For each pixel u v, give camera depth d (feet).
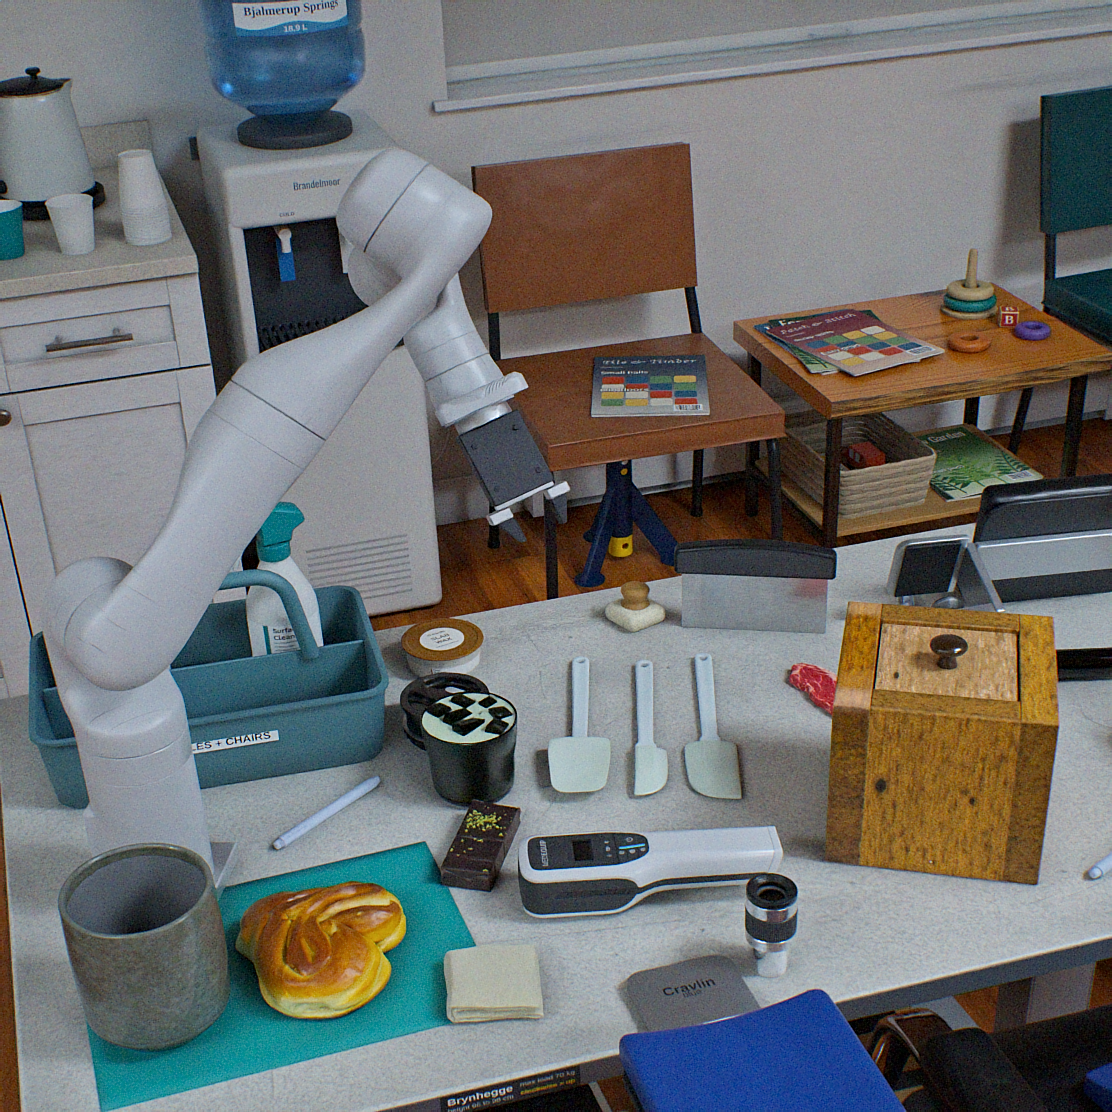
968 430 11.971
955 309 11.106
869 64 11.305
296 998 4.528
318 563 10.622
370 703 5.471
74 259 8.783
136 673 4.492
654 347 10.972
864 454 11.281
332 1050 4.477
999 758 4.707
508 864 5.114
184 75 10.207
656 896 4.950
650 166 10.701
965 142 11.764
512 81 10.998
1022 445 12.718
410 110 10.660
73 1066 4.483
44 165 9.318
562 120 10.946
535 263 10.746
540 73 11.150
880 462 11.290
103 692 4.702
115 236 9.088
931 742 4.735
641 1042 4.243
